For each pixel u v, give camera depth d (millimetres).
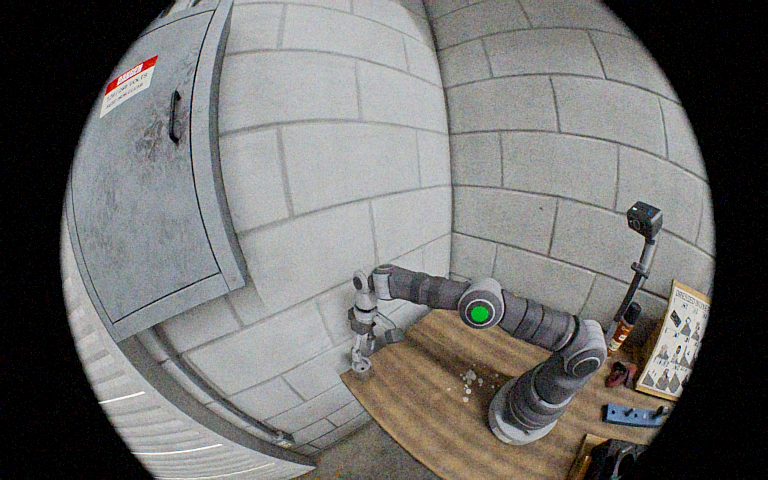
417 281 247
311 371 476
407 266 639
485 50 339
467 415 278
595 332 124
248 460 259
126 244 76
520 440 159
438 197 661
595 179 281
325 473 481
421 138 534
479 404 295
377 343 647
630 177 175
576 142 289
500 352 416
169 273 142
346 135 381
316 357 482
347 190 425
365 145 420
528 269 552
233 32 102
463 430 246
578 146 289
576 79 181
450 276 870
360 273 302
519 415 181
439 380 381
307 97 292
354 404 670
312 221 390
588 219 336
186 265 163
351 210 448
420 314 786
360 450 658
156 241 121
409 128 495
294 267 387
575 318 151
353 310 359
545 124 343
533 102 336
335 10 204
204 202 168
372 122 414
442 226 722
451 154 649
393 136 465
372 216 496
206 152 149
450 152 648
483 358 414
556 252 452
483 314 190
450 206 728
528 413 170
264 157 284
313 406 511
